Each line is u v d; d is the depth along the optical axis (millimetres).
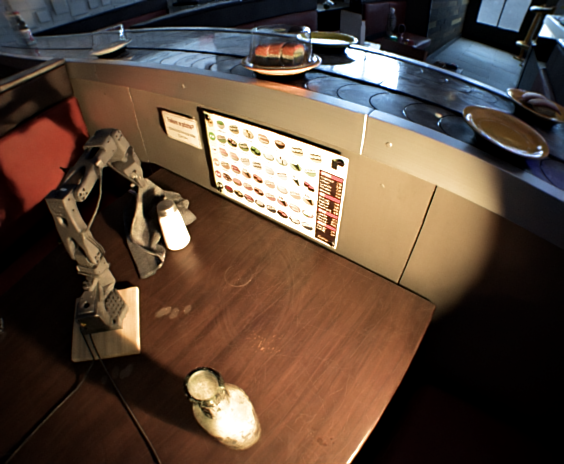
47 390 458
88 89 950
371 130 455
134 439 418
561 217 329
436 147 406
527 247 402
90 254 489
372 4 2685
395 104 484
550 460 553
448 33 4780
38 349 514
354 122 465
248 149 643
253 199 738
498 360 573
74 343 518
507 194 372
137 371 503
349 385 487
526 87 2676
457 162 398
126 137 978
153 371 505
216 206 787
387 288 614
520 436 595
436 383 772
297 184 621
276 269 654
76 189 446
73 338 525
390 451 629
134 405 460
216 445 422
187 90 641
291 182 628
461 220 461
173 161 883
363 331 553
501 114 428
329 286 622
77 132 1066
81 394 462
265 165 642
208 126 672
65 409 438
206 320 577
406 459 602
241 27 1589
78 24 2182
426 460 591
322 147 547
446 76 616
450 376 715
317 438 429
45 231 1161
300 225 693
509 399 617
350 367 509
